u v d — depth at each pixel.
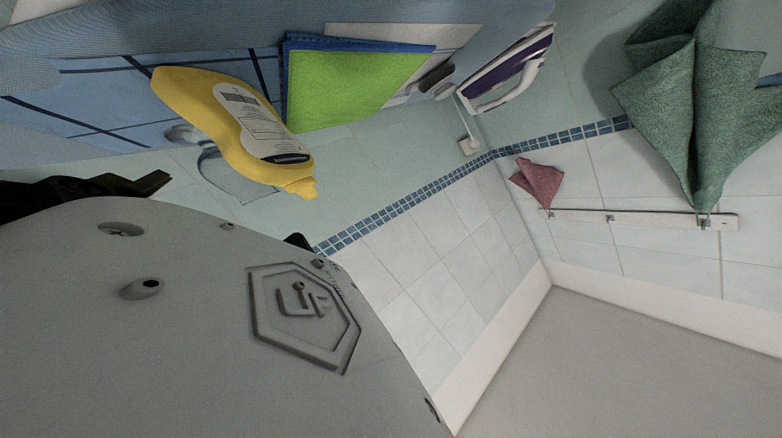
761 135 0.372
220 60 0.166
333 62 0.222
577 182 0.664
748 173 0.412
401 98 0.474
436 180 0.668
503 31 0.341
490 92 0.677
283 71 0.205
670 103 0.371
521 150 0.731
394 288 0.576
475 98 0.634
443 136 0.688
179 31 0.132
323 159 0.480
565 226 0.805
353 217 0.517
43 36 0.110
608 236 0.706
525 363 0.808
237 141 0.168
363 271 0.528
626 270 0.740
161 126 0.217
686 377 0.613
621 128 0.504
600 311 0.879
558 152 0.646
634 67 0.429
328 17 0.168
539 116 0.618
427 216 0.645
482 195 0.794
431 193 0.656
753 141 0.382
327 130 0.487
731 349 0.630
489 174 0.820
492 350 0.809
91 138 0.192
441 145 0.683
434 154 0.665
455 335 0.701
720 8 0.313
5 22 0.269
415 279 0.616
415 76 0.375
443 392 0.667
